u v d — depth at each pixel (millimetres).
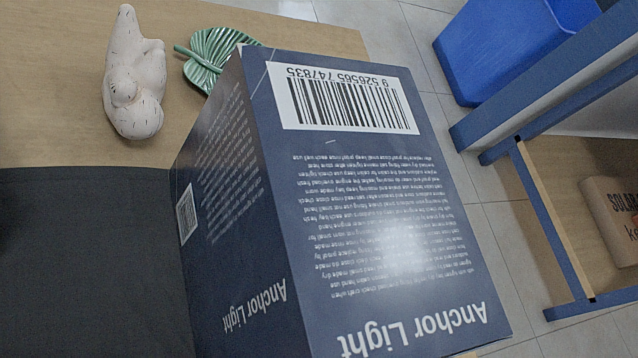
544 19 1479
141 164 346
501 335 237
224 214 255
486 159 1688
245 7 1479
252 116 225
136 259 314
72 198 311
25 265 281
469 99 1770
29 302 274
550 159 1601
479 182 1662
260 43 441
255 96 229
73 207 309
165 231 332
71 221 305
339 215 220
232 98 244
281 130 227
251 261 228
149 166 349
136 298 303
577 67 1313
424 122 284
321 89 253
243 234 235
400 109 278
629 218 1571
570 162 1658
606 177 1620
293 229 205
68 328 278
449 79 1834
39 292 279
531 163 1542
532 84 1427
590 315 1634
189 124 382
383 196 239
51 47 353
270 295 212
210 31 420
